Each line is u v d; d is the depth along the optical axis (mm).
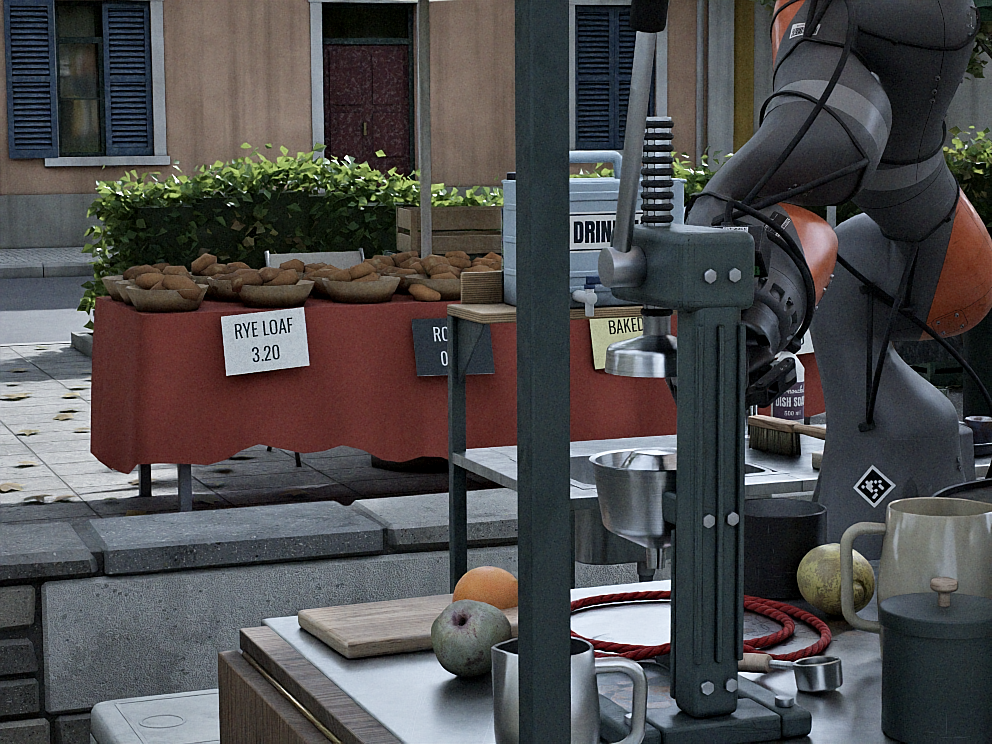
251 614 4721
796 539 2230
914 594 1787
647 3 1643
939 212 2549
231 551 4681
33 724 4566
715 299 1678
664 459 1787
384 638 2015
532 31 1400
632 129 1688
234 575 4696
